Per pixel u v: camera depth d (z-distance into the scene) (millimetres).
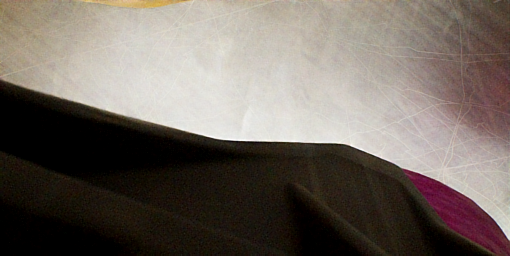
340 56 228
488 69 213
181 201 82
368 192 111
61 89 272
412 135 229
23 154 69
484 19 208
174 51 249
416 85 223
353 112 233
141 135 78
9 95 62
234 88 246
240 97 246
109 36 257
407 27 218
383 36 221
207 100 251
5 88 62
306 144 116
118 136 75
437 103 222
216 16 239
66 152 73
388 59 223
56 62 269
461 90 218
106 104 267
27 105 64
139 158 82
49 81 273
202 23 242
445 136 225
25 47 272
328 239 79
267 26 234
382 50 223
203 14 240
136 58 256
